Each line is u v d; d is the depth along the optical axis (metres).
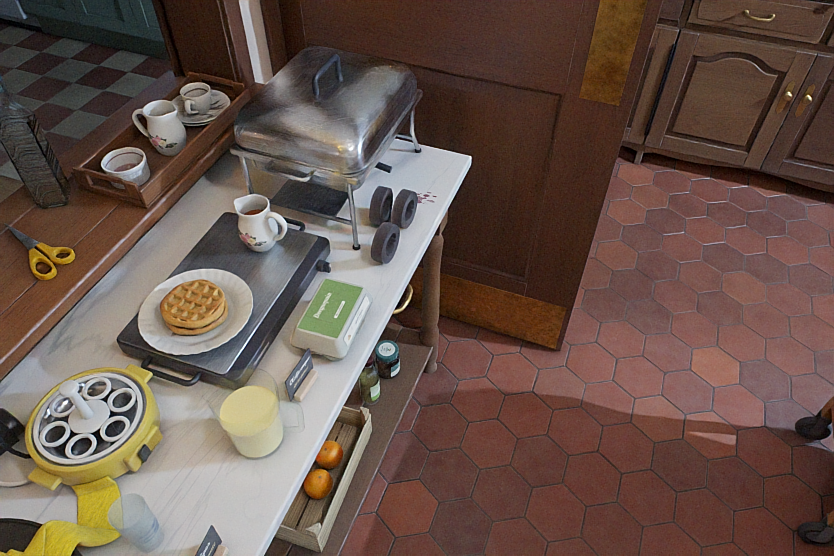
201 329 1.096
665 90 2.627
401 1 1.505
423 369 1.992
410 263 1.303
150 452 0.978
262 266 1.230
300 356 1.142
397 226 1.279
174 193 1.300
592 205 1.720
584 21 1.385
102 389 1.037
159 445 1.021
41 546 0.806
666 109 2.683
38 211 1.245
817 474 1.918
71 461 0.930
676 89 2.608
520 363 2.181
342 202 1.347
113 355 1.139
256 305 1.163
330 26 1.622
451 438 1.985
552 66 1.484
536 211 1.818
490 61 1.531
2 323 1.056
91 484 0.950
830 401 1.869
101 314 1.203
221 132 1.416
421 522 1.806
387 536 1.778
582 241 1.821
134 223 1.225
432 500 1.850
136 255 1.309
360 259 1.309
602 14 1.359
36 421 0.973
